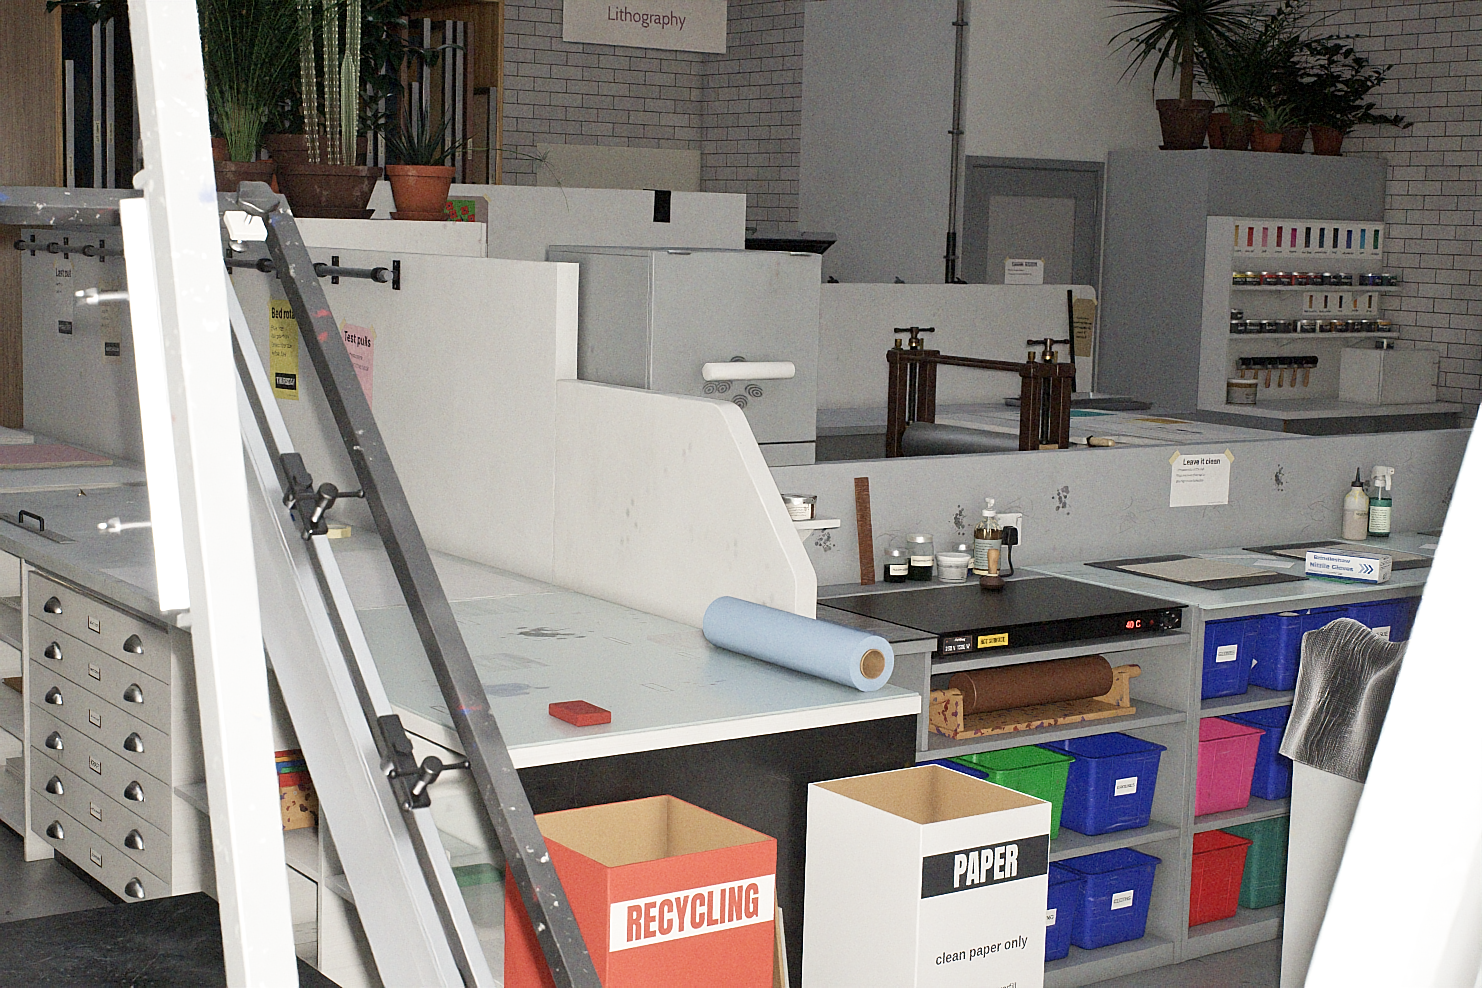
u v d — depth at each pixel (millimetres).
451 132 12926
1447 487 6913
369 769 2087
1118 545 6108
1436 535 6706
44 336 8473
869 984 3996
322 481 6477
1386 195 13200
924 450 8608
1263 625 5677
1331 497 6601
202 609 1619
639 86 14275
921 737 4920
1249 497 6393
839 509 5527
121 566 5496
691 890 3581
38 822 5989
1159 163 12761
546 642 4675
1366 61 13231
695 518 4895
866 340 10745
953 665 4940
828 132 13474
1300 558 6152
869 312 10735
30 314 8598
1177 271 12688
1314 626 5689
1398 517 6792
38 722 5946
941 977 3922
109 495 6811
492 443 5629
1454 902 879
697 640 4742
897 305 10831
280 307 6659
